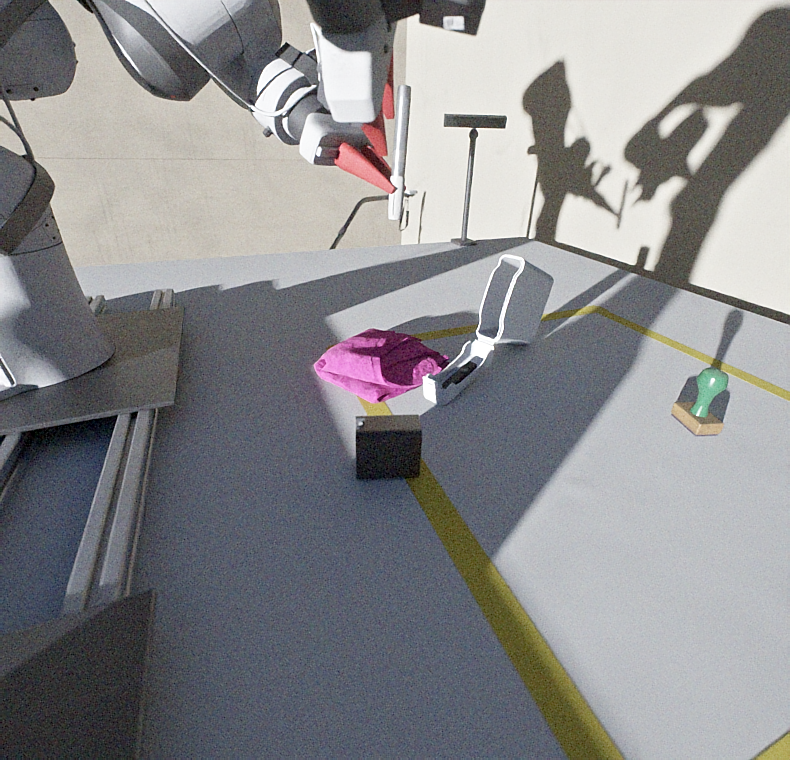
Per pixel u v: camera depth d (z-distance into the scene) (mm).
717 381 451
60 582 302
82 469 403
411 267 1054
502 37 1606
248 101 504
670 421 499
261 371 577
